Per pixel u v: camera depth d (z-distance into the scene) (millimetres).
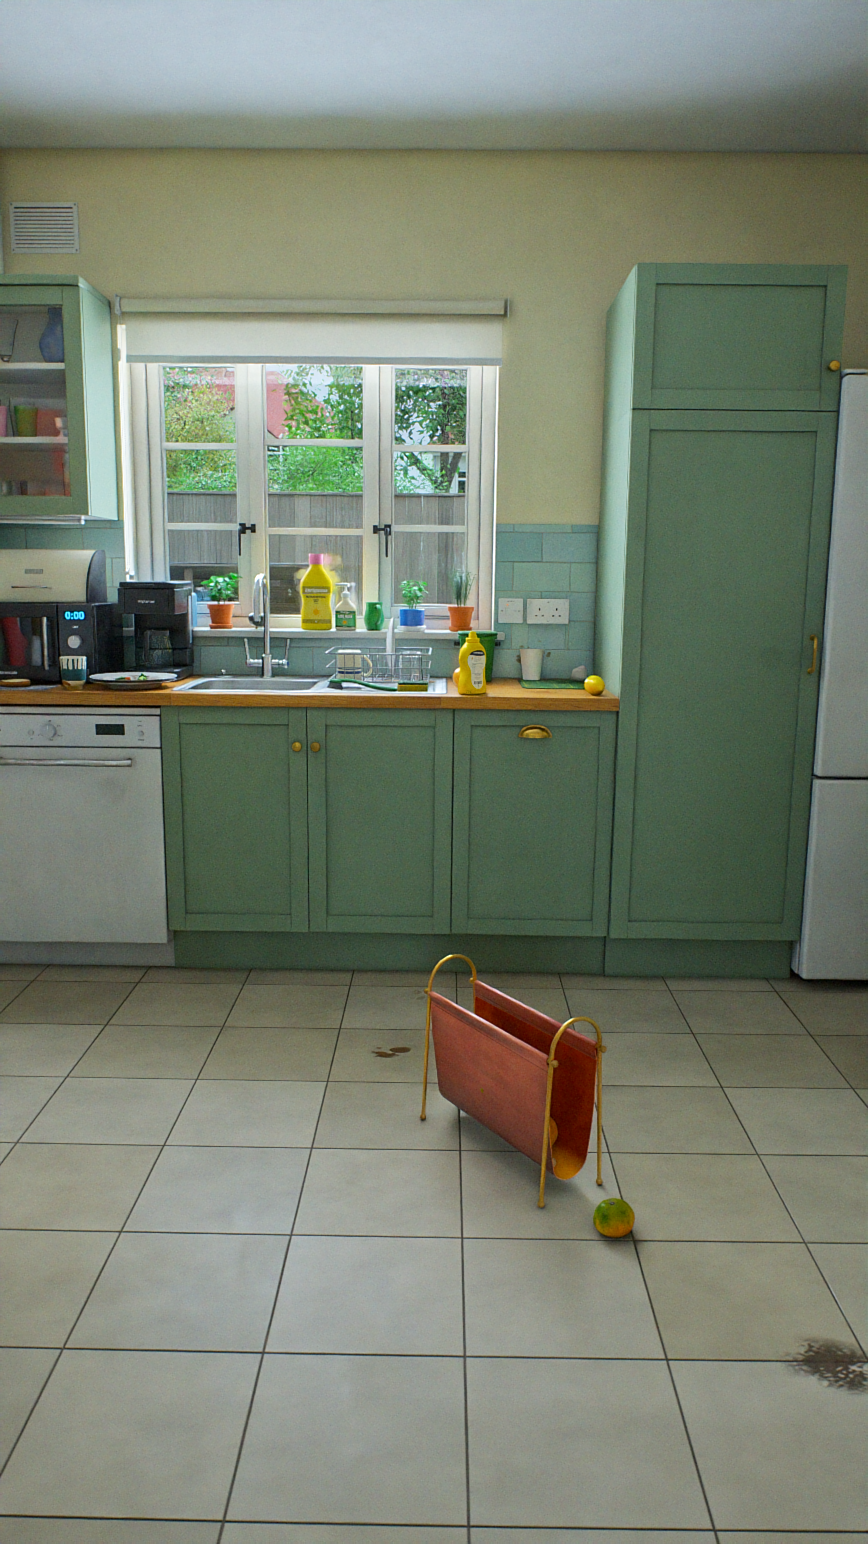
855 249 3671
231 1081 2796
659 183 3641
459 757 3393
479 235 3677
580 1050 2322
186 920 3499
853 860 3367
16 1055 2931
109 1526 1479
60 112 3359
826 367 3154
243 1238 2133
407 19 2777
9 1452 1603
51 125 3458
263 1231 2157
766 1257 2090
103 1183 2320
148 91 3208
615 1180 2355
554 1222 2198
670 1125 2594
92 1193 2282
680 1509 1517
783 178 3634
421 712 3369
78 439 3504
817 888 3384
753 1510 1516
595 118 3368
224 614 3914
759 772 3379
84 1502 1517
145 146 3626
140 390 3915
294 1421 1670
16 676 3546
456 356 3737
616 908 3455
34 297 3427
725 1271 2046
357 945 3581
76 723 3379
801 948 3451
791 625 3297
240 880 3481
